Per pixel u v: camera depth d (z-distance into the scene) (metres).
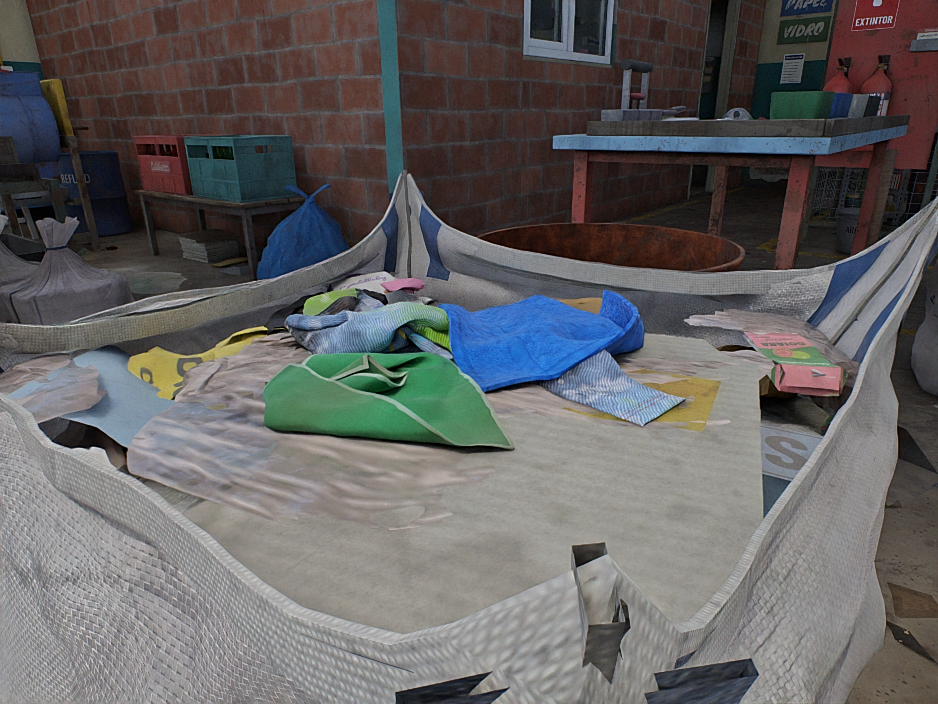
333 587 0.315
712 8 7.190
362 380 0.503
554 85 4.066
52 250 2.221
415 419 0.435
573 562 0.092
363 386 0.502
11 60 5.482
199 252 3.904
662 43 5.134
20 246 3.105
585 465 0.420
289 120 3.653
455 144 3.451
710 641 0.182
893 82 3.621
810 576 0.305
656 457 0.429
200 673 0.261
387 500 0.385
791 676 0.265
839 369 0.591
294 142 3.682
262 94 3.743
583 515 0.368
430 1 3.082
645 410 0.490
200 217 4.288
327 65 3.321
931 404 1.863
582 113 4.408
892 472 0.464
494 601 0.304
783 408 0.680
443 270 1.022
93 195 4.694
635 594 0.094
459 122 3.437
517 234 1.490
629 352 0.619
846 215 3.739
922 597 1.121
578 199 1.702
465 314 0.647
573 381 0.537
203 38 3.958
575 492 0.391
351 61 3.202
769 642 0.260
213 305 0.763
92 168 4.640
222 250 3.928
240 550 0.345
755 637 0.254
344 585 0.316
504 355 0.576
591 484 0.399
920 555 1.232
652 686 0.113
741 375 0.560
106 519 0.311
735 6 6.279
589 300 0.803
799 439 0.540
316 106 3.469
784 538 0.307
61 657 0.375
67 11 5.027
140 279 3.491
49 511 0.348
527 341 0.582
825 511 0.360
